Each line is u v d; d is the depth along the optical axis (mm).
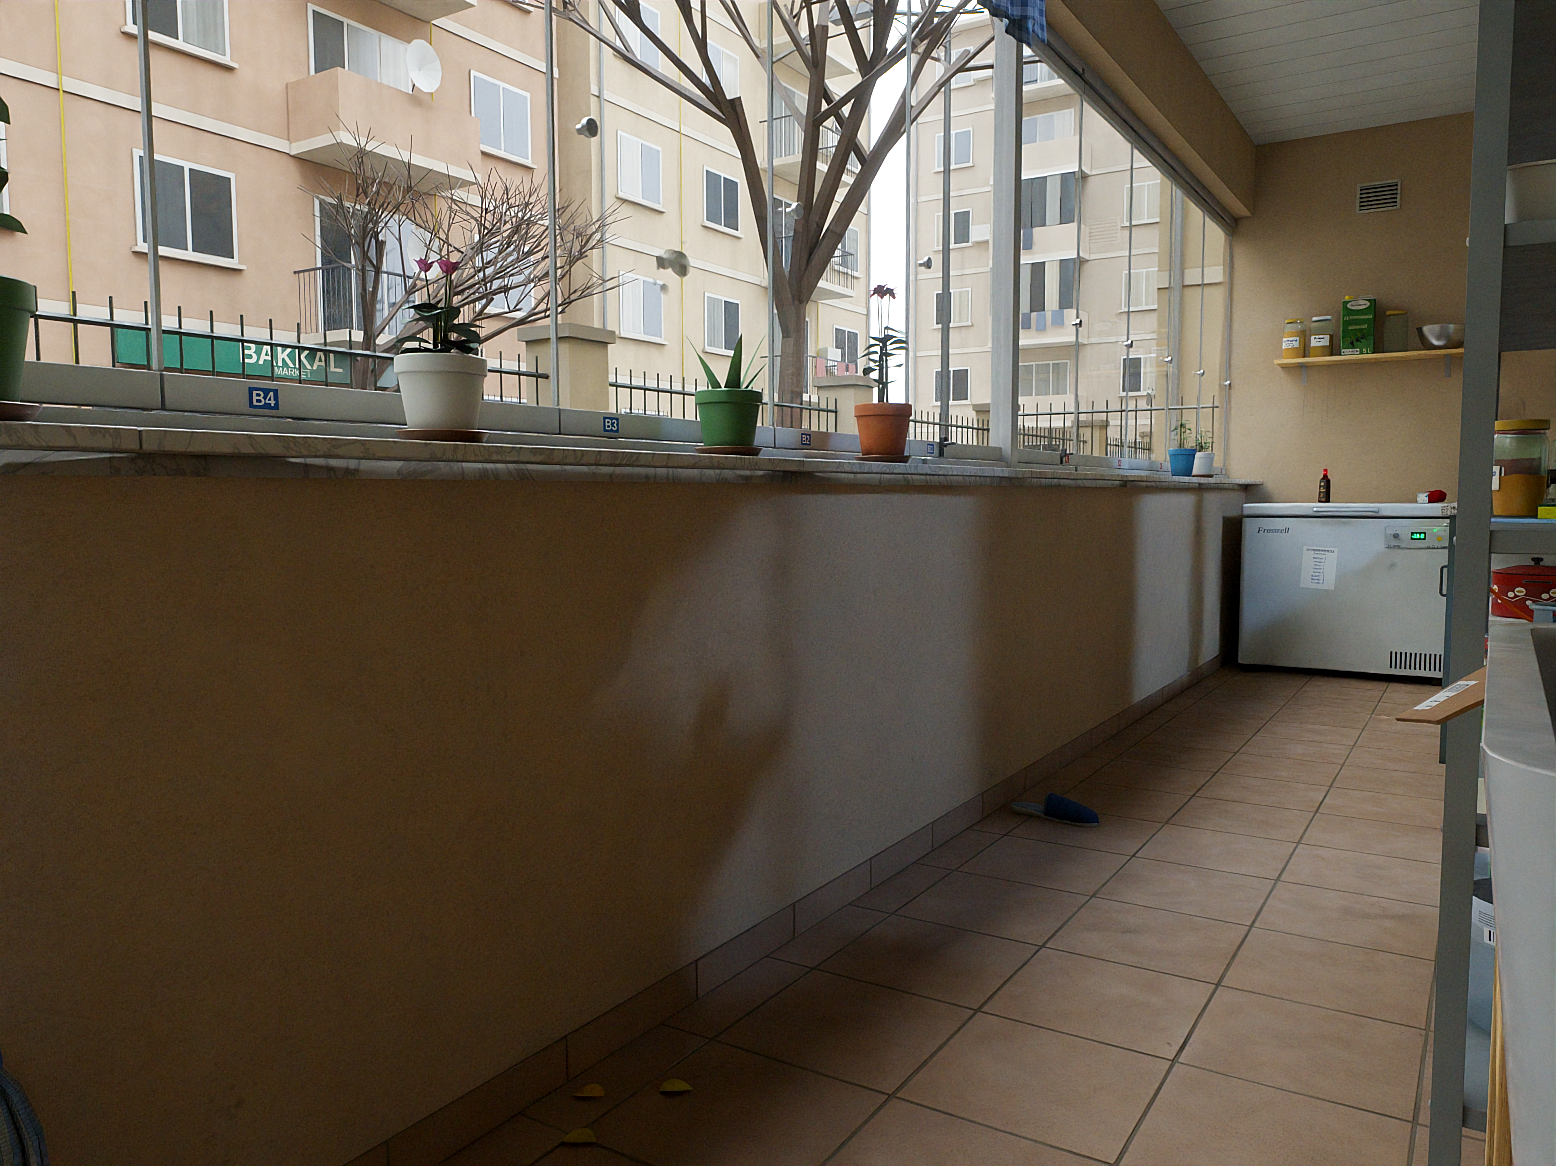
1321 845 2916
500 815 1614
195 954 1238
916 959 2212
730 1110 1672
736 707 2110
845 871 2498
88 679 1132
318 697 1355
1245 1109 1670
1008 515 3245
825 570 2370
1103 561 4050
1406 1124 1628
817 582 2344
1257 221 6142
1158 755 3922
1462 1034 1408
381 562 1424
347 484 1377
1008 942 2294
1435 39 4694
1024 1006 2007
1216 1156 1552
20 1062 1093
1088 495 3871
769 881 2232
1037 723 3525
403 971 1479
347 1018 1408
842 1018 1964
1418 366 5783
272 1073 1323
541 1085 1699
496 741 1602
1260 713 4661
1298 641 5572
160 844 1200
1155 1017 1963
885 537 2597
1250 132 5897
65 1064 1128
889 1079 1759
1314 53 4839
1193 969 2161
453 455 1401
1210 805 3293
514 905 1644
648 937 1913
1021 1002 2023
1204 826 3086
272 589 1298
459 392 1426
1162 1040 1881
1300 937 2314
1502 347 2255
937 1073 1777
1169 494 4824
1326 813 3207
